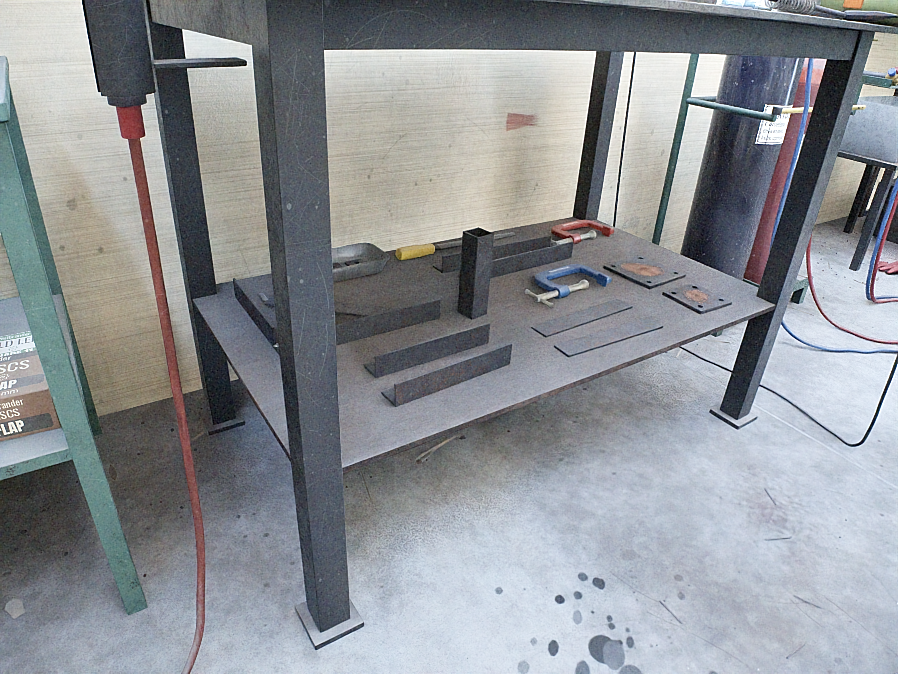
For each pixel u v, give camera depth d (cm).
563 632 91.6
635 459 127.9
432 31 57.9
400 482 118.8
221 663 84.4
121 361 129.1
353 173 140.3
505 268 130.4
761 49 86.6
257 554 101.7
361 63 129.8
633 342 107.9
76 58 101.3
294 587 96.4
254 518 108.7
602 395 148.3
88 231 114.5
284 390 71.3
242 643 87.3
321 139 56.1
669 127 193.7
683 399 148.4
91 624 88.1
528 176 169.9
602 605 96.1
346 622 90.1
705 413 143.6
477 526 109.8
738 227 170.7
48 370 68.4
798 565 104.3
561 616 94.1
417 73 138.0
